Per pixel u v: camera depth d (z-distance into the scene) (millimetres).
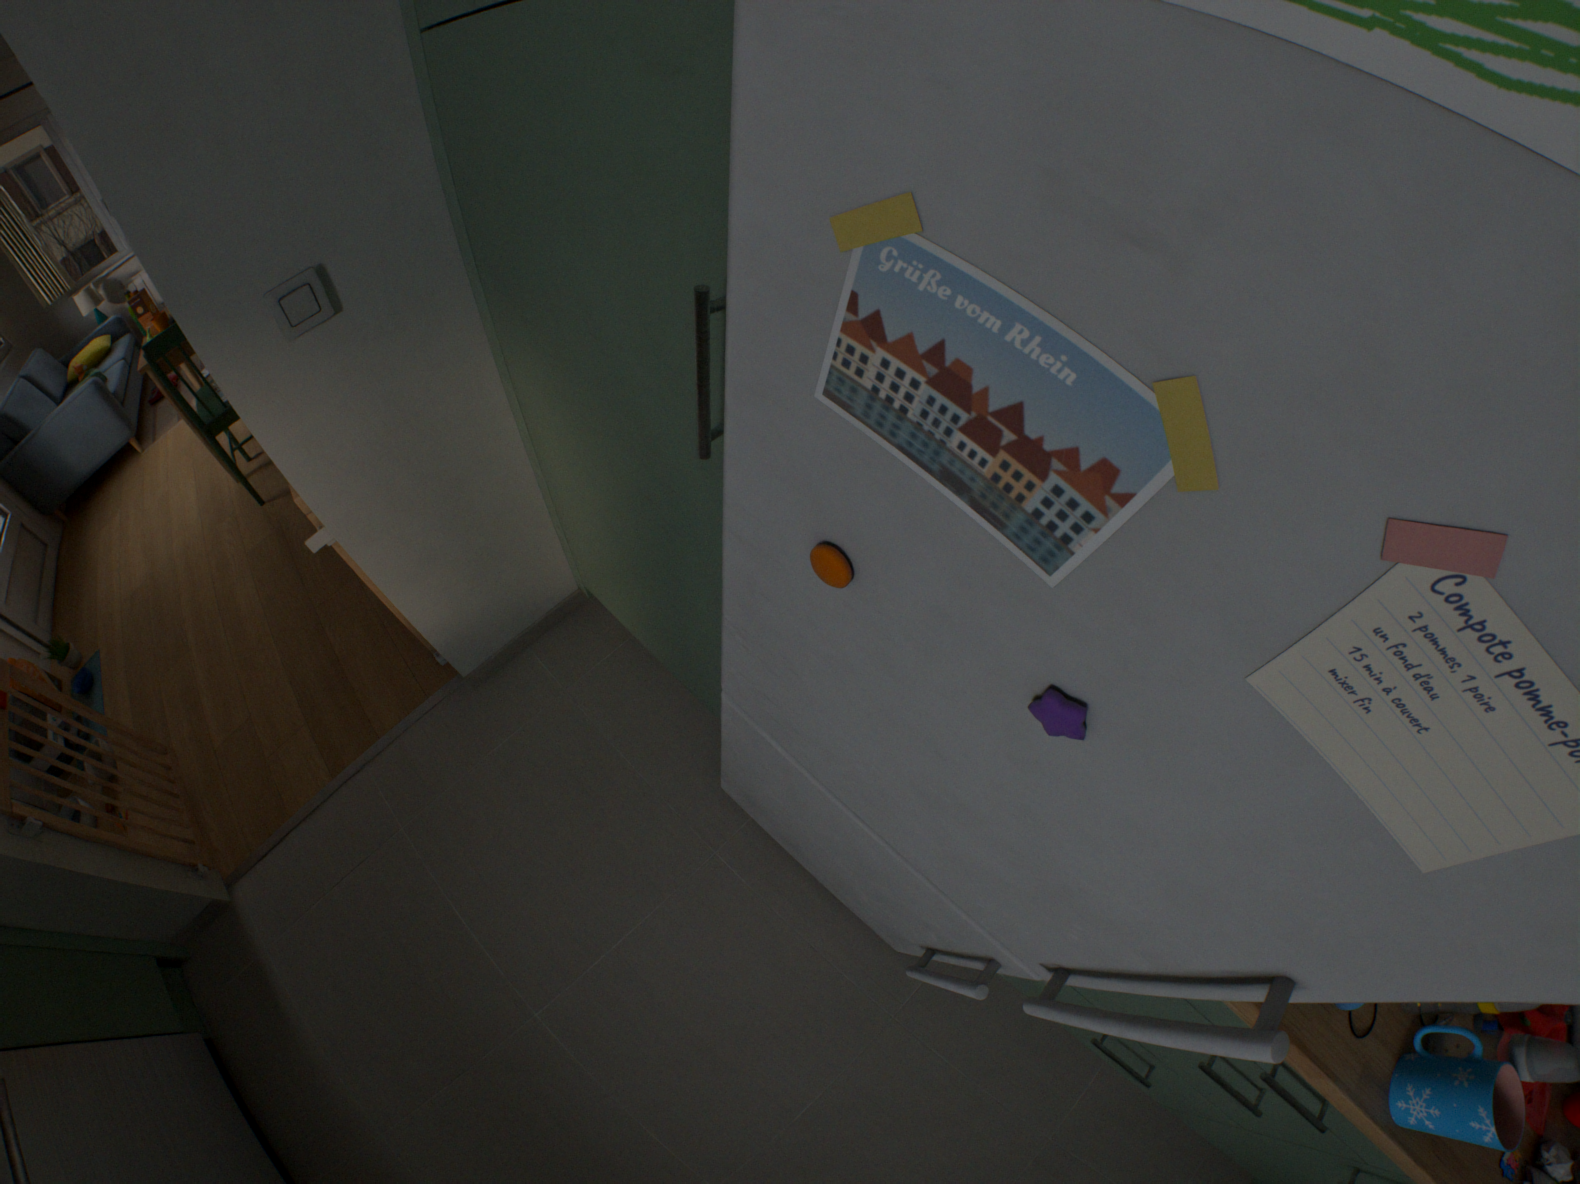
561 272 511
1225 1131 580
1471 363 50
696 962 1111
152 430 2100
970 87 108
